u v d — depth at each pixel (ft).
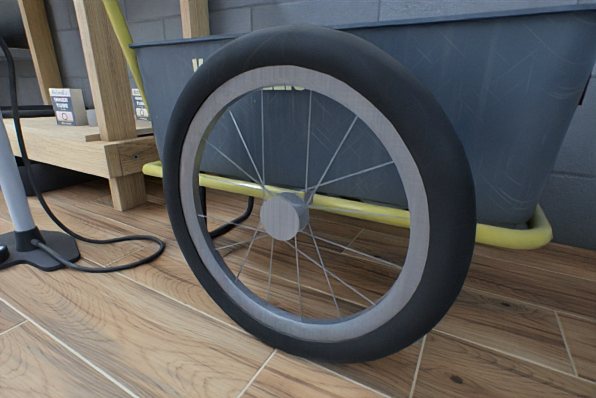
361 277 2.042
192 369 1.352
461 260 0.924
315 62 0.950
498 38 0.934
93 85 2.632
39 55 4.900
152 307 1.725
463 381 1.320
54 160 3.097
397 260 2.251
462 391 1.276
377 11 2.668
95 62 2.545
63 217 2.851
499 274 2.097
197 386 1.276
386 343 1.125
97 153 2.686
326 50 0.918
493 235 1.101
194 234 1.510
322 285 1.954
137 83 1.908
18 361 1.370
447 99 1.055
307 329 1.344
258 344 1.494
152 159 3.045
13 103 1.919
